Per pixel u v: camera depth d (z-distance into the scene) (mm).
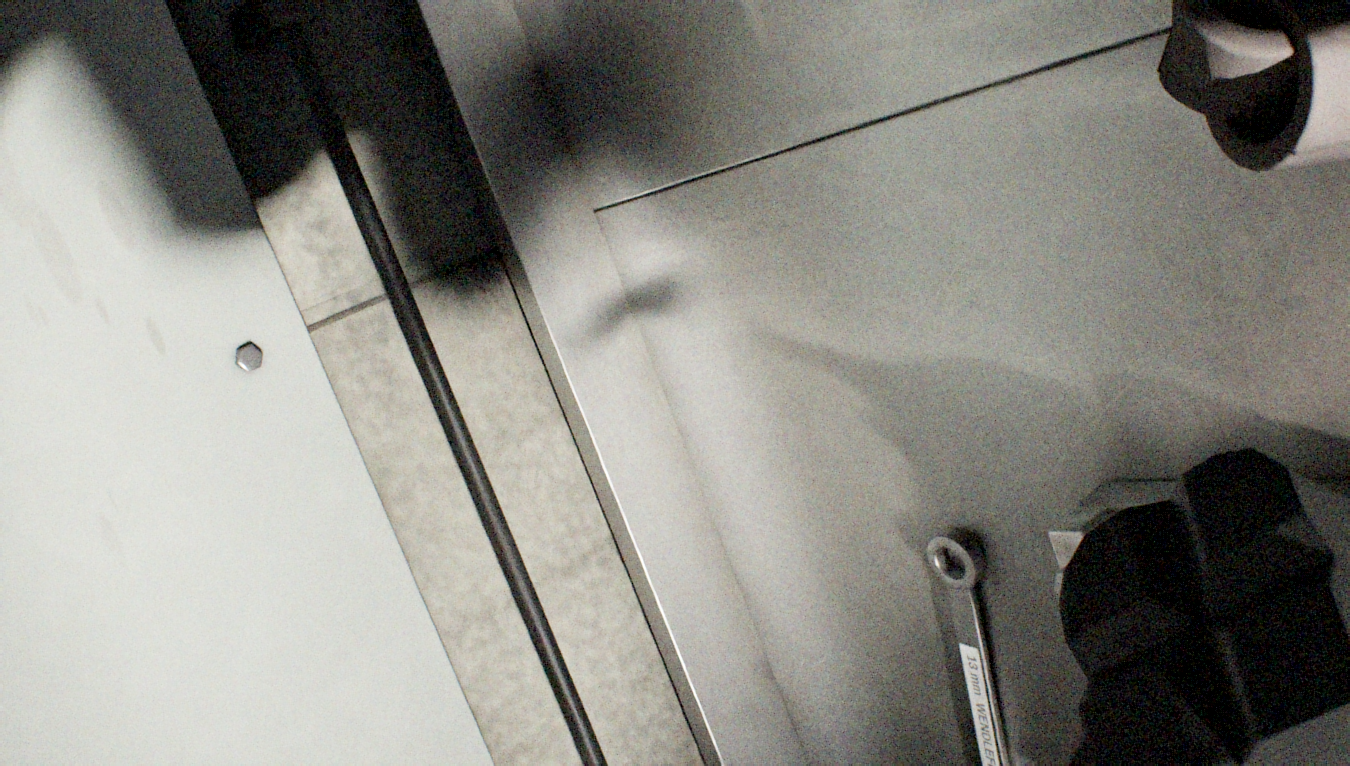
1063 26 438
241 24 580
